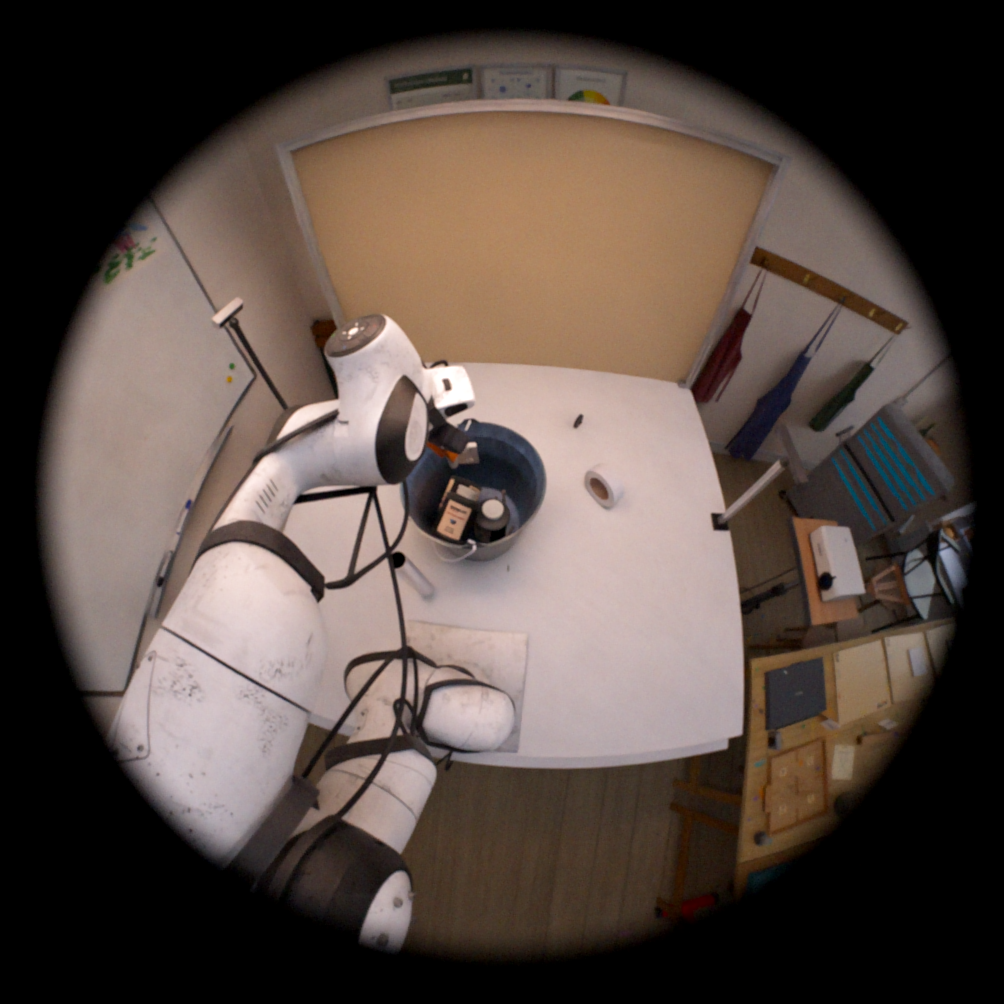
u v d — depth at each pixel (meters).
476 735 0.356
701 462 1.030
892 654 0.728
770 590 1.052
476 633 0.776
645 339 1.069
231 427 1.009
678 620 0.785
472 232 0.784
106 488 0.515
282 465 0.287
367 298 0.996
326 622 0.789
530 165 0.582
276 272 1.093
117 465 0.548
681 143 0.449
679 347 1.067
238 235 0.789
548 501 0.963
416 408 0.322
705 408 1.821
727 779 1.117
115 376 0.496
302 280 1.257
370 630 0.785
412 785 0.240
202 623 0.111
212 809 0.068
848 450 1.300
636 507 0.951
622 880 0.888
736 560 1.760
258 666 0.120
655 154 0.494
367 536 0.913
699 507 0.947
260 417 1.258
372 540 0.907
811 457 1.977
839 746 0.611
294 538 0.907
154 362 0.622
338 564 0.871
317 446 0.291
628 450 1.051
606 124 0.451
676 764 1.212
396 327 0.299
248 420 1.178
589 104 0.401
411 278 0.932
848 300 0.876
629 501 0.961
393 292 0.980
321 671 0.166
